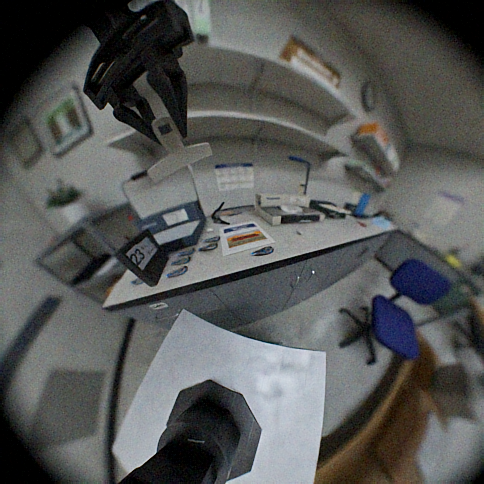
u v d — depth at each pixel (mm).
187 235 326
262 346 195
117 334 427
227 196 670
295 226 504
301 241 387
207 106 195
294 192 825
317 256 375
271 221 480
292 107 281
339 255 505
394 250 1208
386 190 888
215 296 330
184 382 115
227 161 486
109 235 356
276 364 165
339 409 291
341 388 409
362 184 937
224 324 616
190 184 498
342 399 342
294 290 590
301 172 690
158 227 367
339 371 516
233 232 444
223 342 197
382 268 1445
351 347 644
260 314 712
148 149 210
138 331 639
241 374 148
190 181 484
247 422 73
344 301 1033
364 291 1103
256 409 96
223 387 121
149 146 203
